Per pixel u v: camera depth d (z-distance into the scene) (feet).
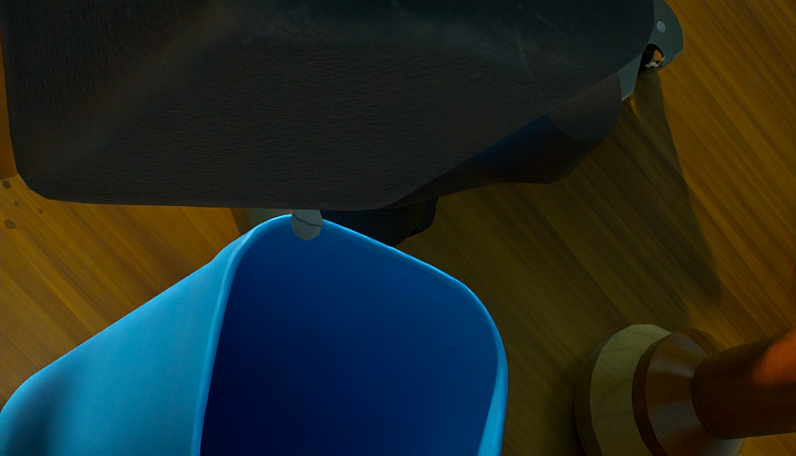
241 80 0.312
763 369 1.531
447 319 1.210
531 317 1.666
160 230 1.457
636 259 1.759
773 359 1.525
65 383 1.236
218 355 1.326
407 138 0.354
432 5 0.307
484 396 1.199
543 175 1.306
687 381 1.600
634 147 1.789
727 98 1.884
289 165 0.359
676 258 1.792
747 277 1.847
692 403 1.594
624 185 1.770
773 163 1.906
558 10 0.320
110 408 1.159
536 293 1.676
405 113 0.340
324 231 1.137
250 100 0.322
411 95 0.331
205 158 0.347
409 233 1.482
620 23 0.327
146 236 1.448
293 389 1.317
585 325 1.703
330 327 1.259
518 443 1.628
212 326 1.073
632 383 1.622
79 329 1.397
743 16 1.925
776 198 1.897
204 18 0.298
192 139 0.336
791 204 1.909
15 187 1.389
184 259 1.465
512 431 1.627
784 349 1.520
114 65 0.322
